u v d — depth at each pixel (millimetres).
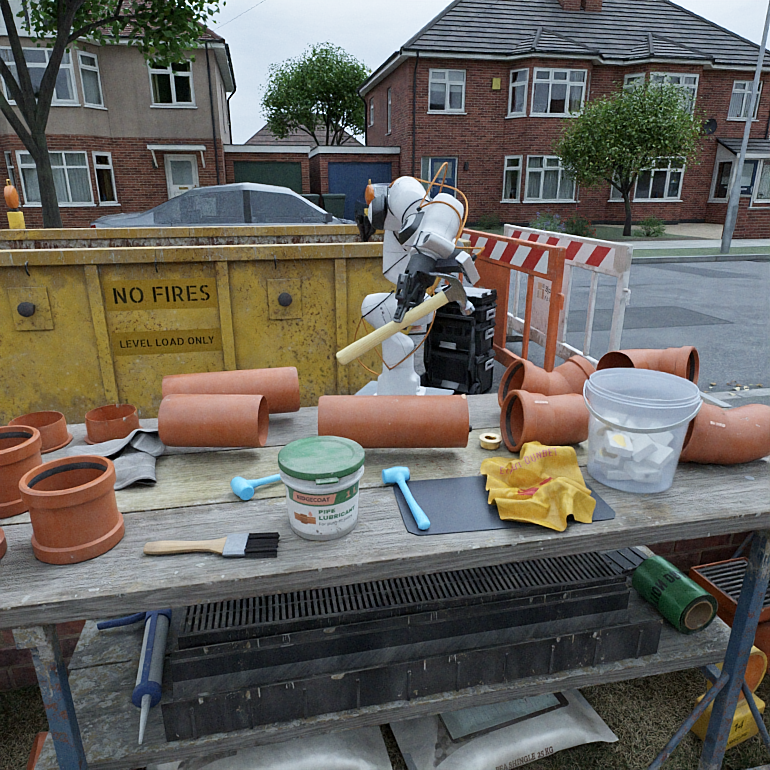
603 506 1021
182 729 1039
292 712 1079
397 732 1448
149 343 3118
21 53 8597
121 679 1181
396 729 1456
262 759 1223
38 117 8813
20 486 853
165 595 825
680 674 1648
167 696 1141
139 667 1160
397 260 1897
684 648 1257
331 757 1245
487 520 979
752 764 1383
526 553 932
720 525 998
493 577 1339
